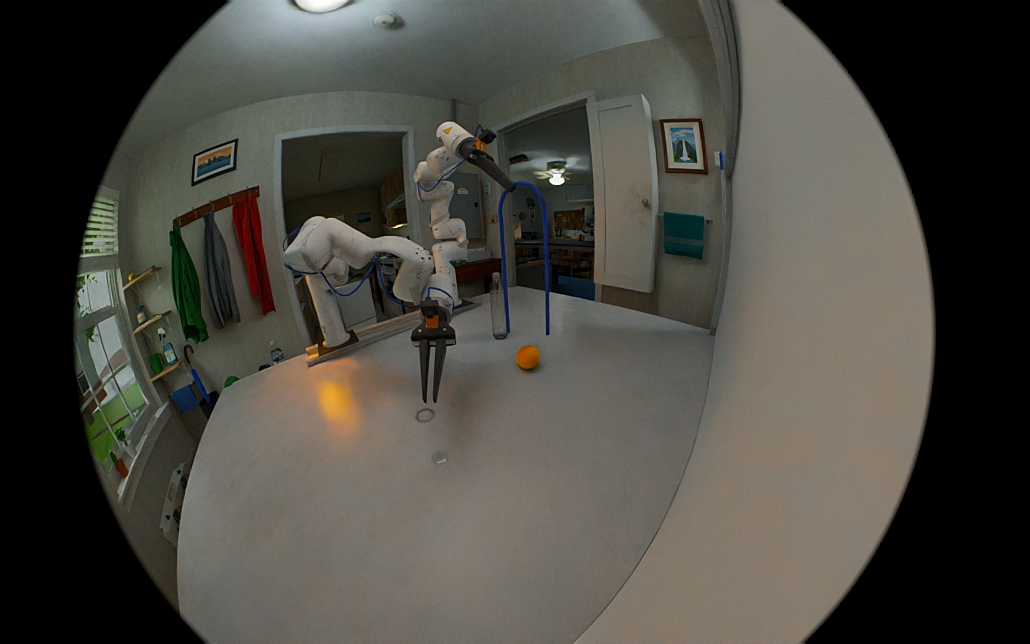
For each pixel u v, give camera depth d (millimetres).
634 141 914
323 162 1974
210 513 141
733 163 395
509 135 2517
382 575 193
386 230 4413
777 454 58
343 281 792
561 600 170
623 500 296
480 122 1755
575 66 955
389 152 2500
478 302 1247
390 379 666
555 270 3732
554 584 193
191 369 711
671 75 612
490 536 269
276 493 268
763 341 140
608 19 459
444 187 917
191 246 585
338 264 694
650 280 1176
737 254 414
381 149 2325
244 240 845
